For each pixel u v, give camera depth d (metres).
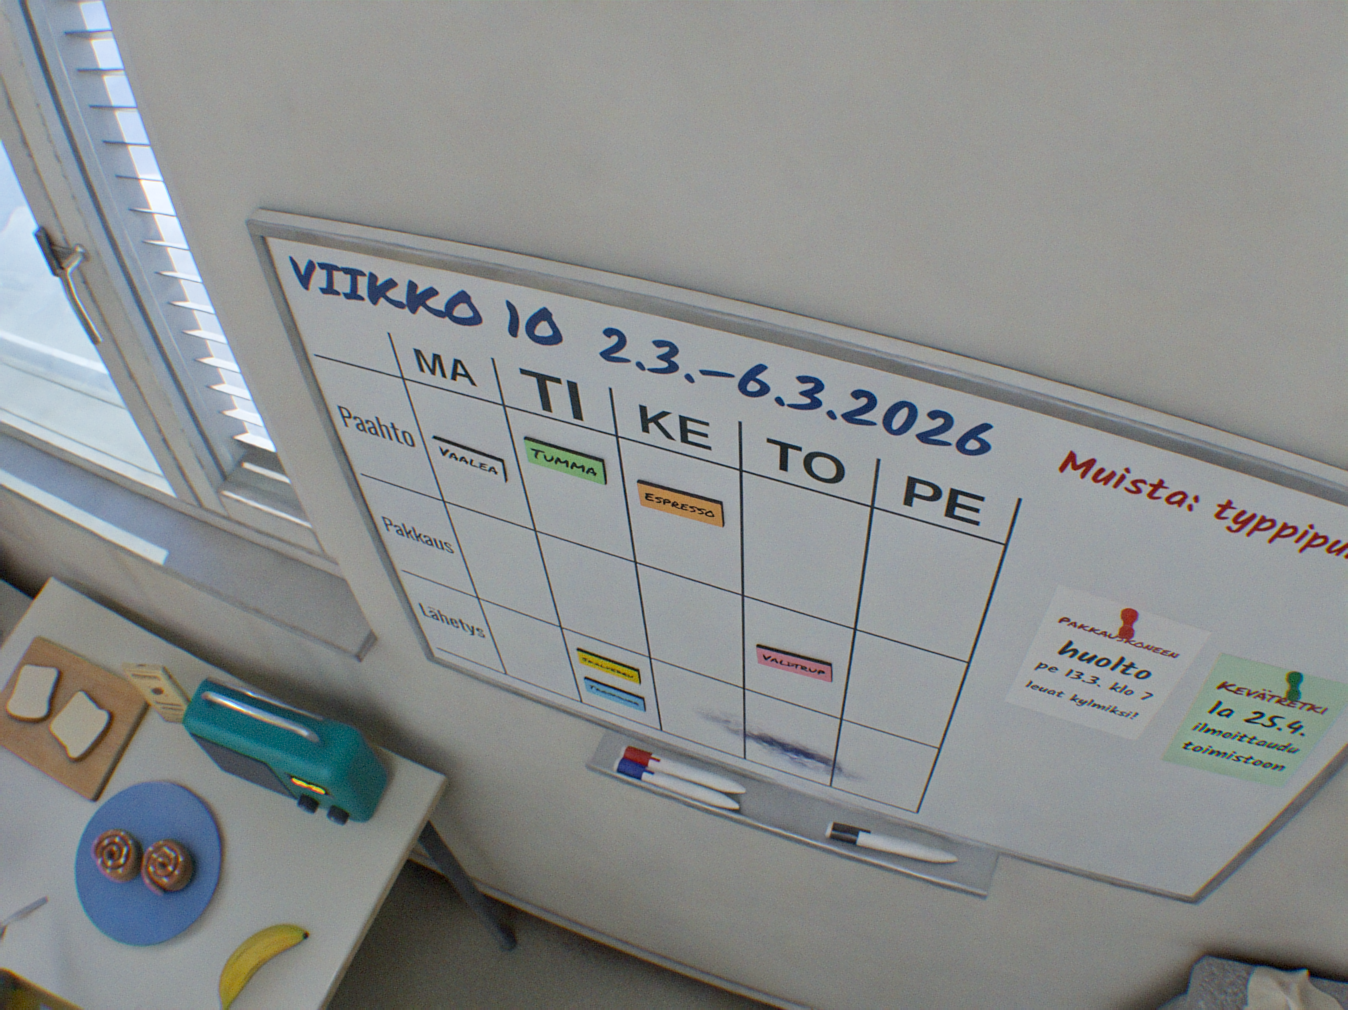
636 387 0.629
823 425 0.592
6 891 1.177
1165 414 0.501
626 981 1.820
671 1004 1.789
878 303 0.529
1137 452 0.514
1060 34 0.380
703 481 0.673
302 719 1.204
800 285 0.540
